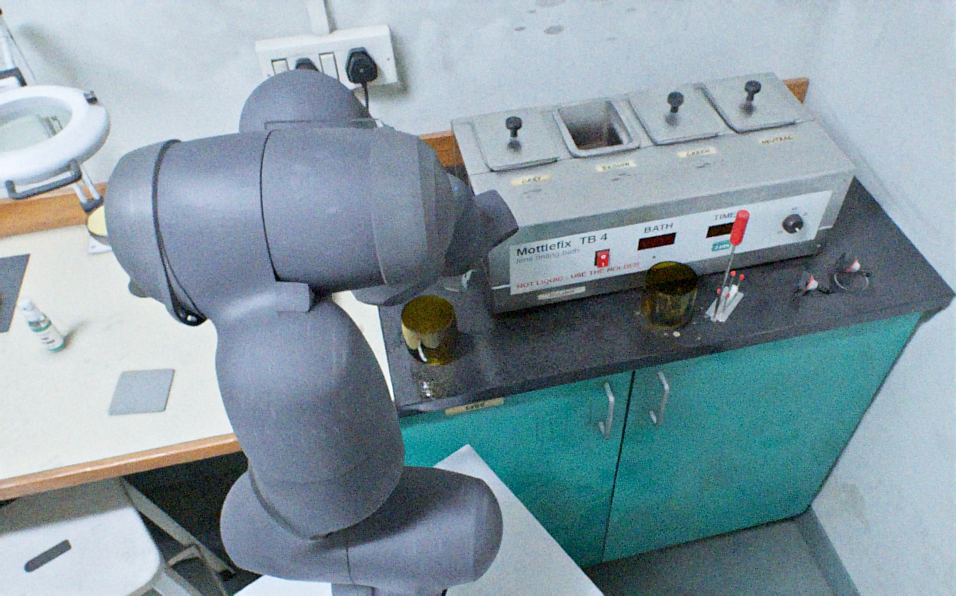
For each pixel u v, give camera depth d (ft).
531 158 3.752
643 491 5.049
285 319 1.550
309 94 1.777
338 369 1.554
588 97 4.690
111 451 3.438
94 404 3.606
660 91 4.122
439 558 2.165
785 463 5.258
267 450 1.629
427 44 4.180
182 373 3.720
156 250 1.515
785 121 3.947
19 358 3.790
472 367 3.729
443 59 4.270
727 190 3.641
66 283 4.122
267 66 3.947
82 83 3.889
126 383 3.667
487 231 3.189
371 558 2.167
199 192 1.496
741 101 4.054
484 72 4.391
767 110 3.999
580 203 3.581
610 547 5.617
